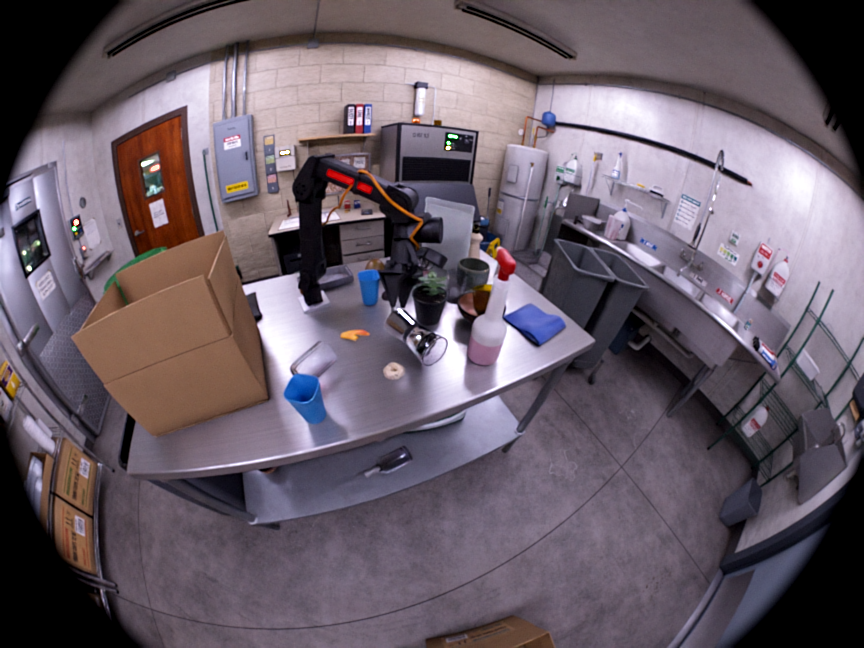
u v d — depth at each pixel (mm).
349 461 961
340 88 1635
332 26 1092
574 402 1579
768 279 760
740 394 1072
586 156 2145
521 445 1327
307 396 471
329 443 431
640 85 1217
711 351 1043
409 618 549
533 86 2255
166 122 946
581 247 1604
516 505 1036
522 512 1003
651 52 691
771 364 621
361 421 481
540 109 2398
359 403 515
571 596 582
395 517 968
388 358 627
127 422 410
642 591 467
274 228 1804
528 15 866
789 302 610
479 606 607
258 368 484
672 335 1765
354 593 621
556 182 2550
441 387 570
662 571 517
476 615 567
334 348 635
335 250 2639
